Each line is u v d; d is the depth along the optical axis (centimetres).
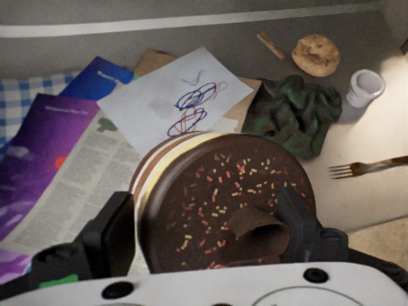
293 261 12.8
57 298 7.2
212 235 14.8
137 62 59.8
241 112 55.8
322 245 11.2
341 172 58.3
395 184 59.2
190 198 14.3
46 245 45.7
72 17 57.9
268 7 67.9
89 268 9.4
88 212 48.0
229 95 58.5
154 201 13.7
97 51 59.3
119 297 7.1
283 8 69.3
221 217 15.0
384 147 61.9
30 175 49.1
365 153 60.7
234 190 15.2
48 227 46.6
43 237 46.0
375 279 8.5
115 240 11.8
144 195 15.0
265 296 7.3
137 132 53.9
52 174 49.5
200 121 56.3
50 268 9.3
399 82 68.8
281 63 65.5
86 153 51.1
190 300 7.1
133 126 54.2
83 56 58.4
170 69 60.0
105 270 11.2
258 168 15.8
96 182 49.7
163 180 13.9
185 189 14.2
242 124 54.9
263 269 8.6
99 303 7.0
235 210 15.3
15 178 48.7
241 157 15.3
